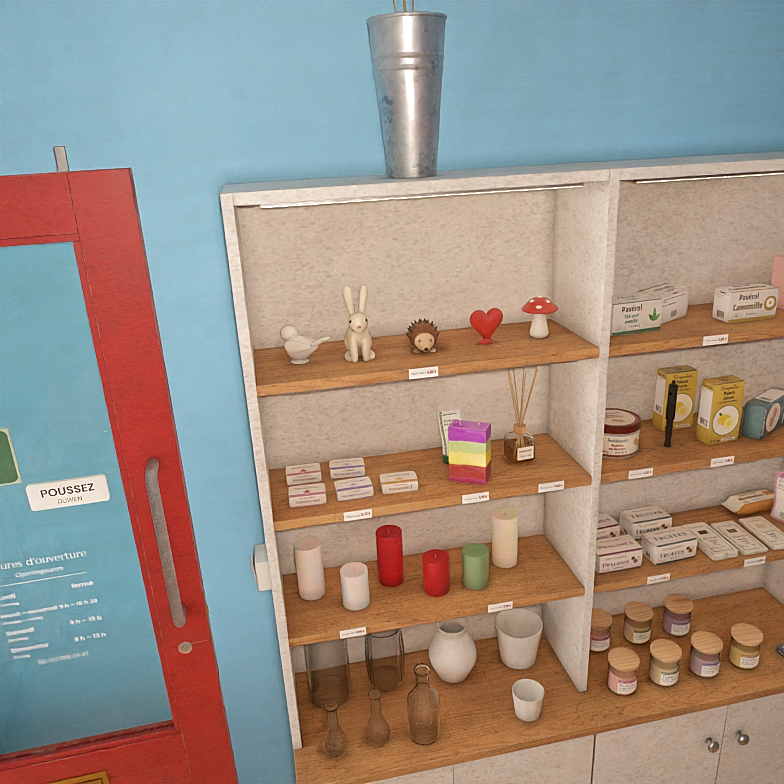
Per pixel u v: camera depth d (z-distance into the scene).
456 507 1.936
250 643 1.964
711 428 1.775
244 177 1.543
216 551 1.844
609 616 2.031
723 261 1.843
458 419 1.740
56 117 1.430
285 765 2.143
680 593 2.217
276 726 2.084
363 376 1.463
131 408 1.447
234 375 1.692
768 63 1.694
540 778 1.834
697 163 1.461
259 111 1.504
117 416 1.445
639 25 1.602
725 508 2.104
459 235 1.676
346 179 1.489
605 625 1.996
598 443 1.634
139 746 1.736
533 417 1.888
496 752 1.747
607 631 2.029
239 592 1.900
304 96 1.512
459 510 1.941
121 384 1.425
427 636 2.070
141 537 1.549
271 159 1.542
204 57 1.447
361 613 1.728
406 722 1.830
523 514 1.990
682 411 1.874
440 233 1.665
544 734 1.772
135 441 1.472
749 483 2.120
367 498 1.617
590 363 1.605
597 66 1.615
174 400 1.683
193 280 1.596
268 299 1.636
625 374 1.900
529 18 1.549
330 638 1.674
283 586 1.846
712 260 1.836
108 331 1.384
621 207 1.734
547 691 1.907
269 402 1.722
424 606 1.742
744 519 2.025
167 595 1.612
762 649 2.014
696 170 1.456
